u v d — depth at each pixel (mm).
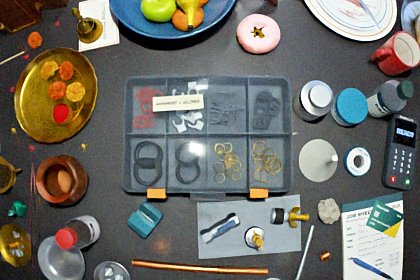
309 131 657
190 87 646
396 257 628
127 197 646
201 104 603
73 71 664
